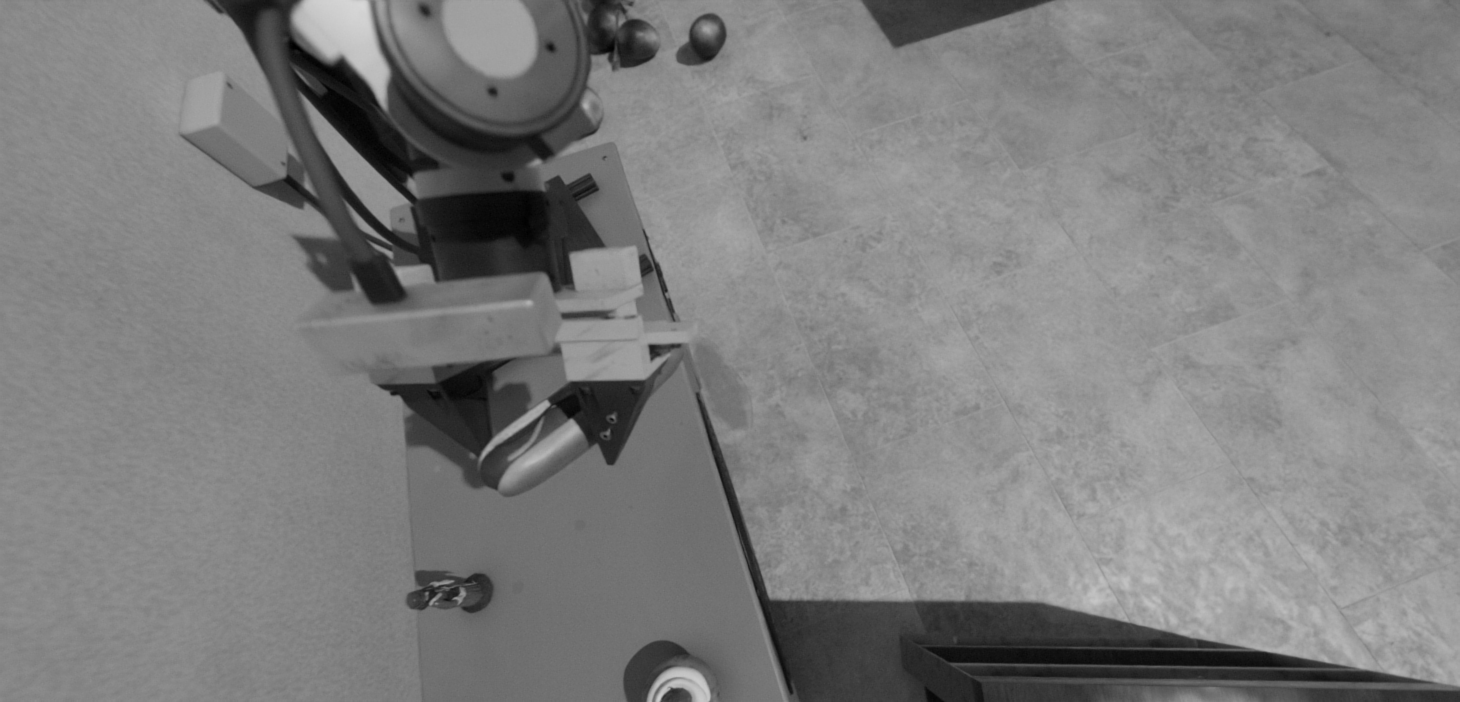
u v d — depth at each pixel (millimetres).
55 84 492
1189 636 1010
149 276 521
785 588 1088
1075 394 1211
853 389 1250
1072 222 1396
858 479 1166
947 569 1083
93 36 544
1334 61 1560
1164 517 1096
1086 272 1334
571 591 539
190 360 534
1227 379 1203
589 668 510
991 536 1102
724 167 1546
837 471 1175
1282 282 1289
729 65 1716
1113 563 1068
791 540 1124
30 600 364
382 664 651
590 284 257
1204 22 1657
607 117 1657
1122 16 1691
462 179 221
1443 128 1440
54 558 384
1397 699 601
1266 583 1037
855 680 1015
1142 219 1386
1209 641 970
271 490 577
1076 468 1146
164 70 618
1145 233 1368
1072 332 1272
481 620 534
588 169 765
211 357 558
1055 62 1630
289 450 618
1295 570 1043
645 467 585
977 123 1552
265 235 691
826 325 1321
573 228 691
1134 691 620
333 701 568
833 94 1635
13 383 393
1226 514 1091
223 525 513
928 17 1747
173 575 456
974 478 1151
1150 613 1029
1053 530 1099
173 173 585
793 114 1612
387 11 138
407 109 183
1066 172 1461
